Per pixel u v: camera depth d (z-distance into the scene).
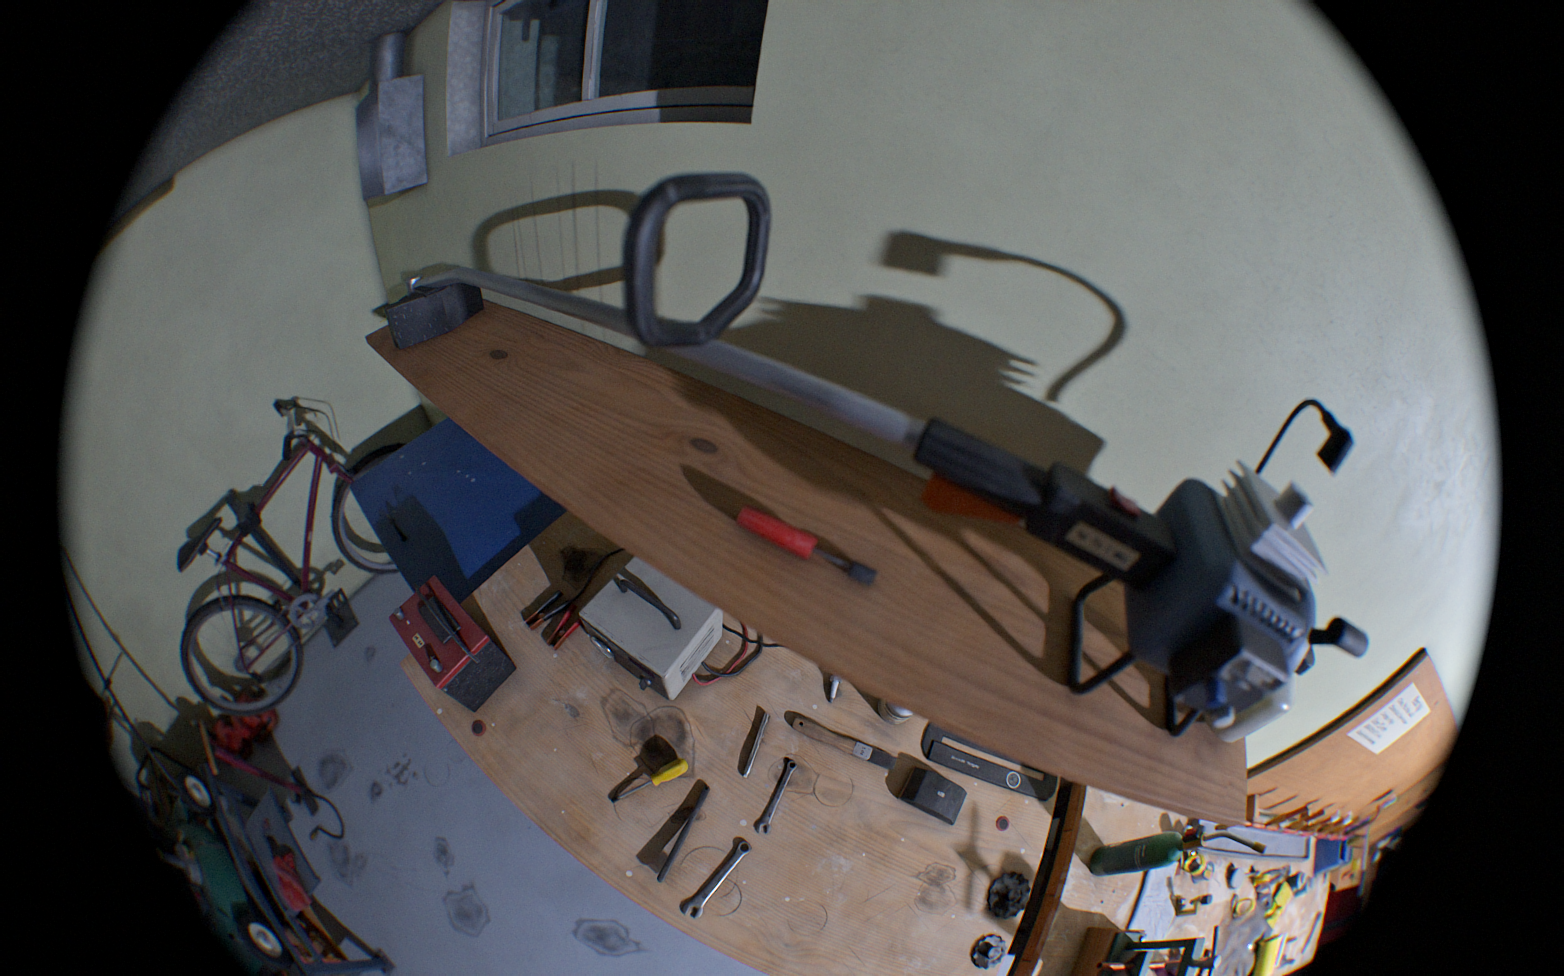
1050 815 0.576
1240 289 0.198
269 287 0.650
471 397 0.474
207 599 0.602
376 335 0.593
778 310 0.468
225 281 0.452
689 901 0.452
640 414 0.488
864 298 0.410
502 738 0.581
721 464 0.443
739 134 0.353
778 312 0.469
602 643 0.662
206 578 0.602
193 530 0.534
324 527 1.219
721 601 0.329
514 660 0.694
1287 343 0.185
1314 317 0.152
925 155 0.293
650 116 0.447
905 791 0.611
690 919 0.428
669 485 0.411
